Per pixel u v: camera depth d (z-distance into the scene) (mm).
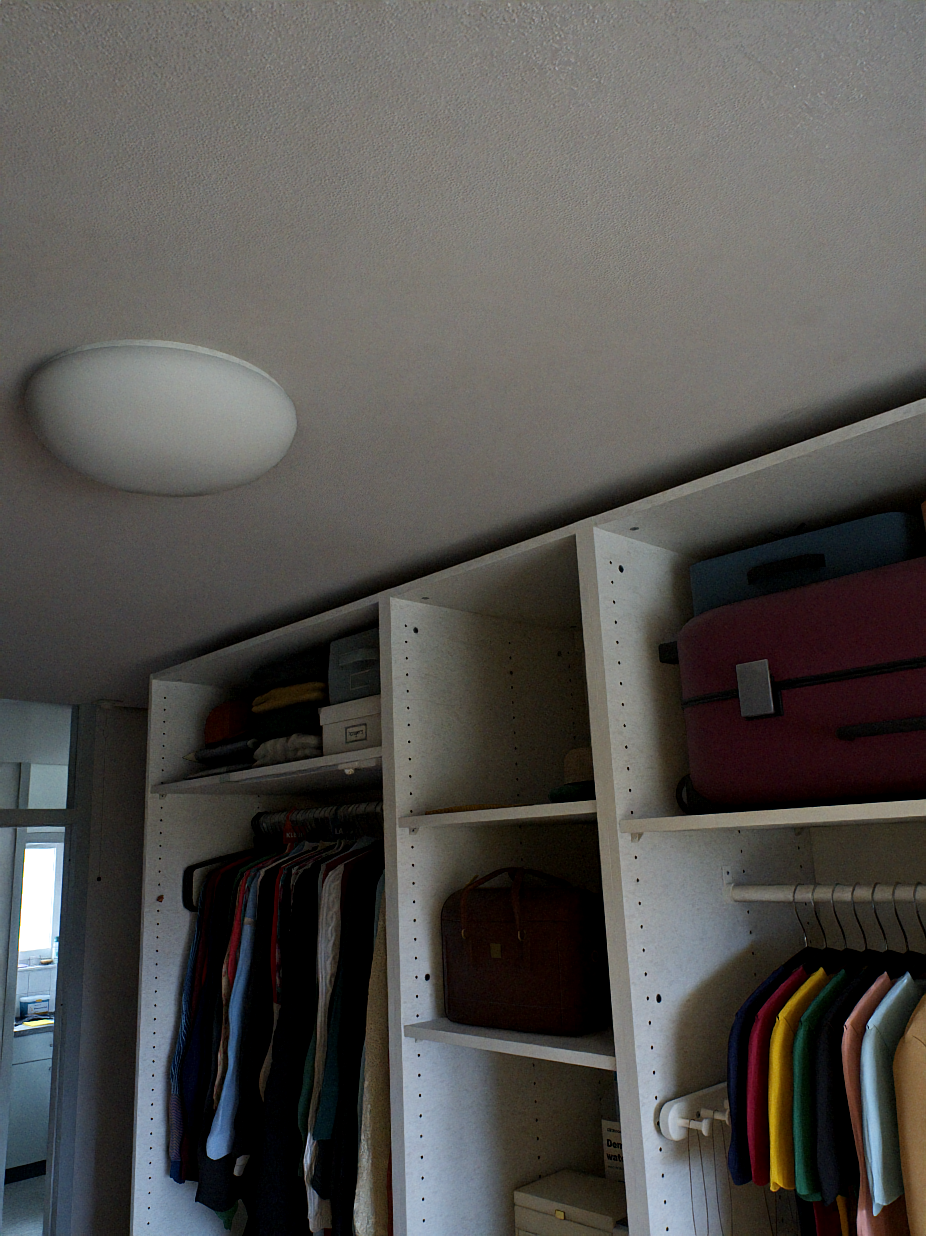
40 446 1290
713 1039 1427
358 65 693
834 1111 1148
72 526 1594
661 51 693
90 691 3069
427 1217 1607
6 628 2236
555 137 772
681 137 778
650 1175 1273
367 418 1251
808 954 1418
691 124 765
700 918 1467
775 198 857
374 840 2243
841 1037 1196
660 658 1499
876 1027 1146
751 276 974
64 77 692
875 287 1004
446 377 1152
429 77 707
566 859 2024
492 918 1603
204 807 2564
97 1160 3018
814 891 1411
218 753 2428
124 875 3262
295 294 970
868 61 710
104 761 3214
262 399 1102
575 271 952
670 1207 1286
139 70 689
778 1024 1220
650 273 961
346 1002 1896
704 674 1378
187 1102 2222
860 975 1269
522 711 2025
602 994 1530
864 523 1352
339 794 2805
